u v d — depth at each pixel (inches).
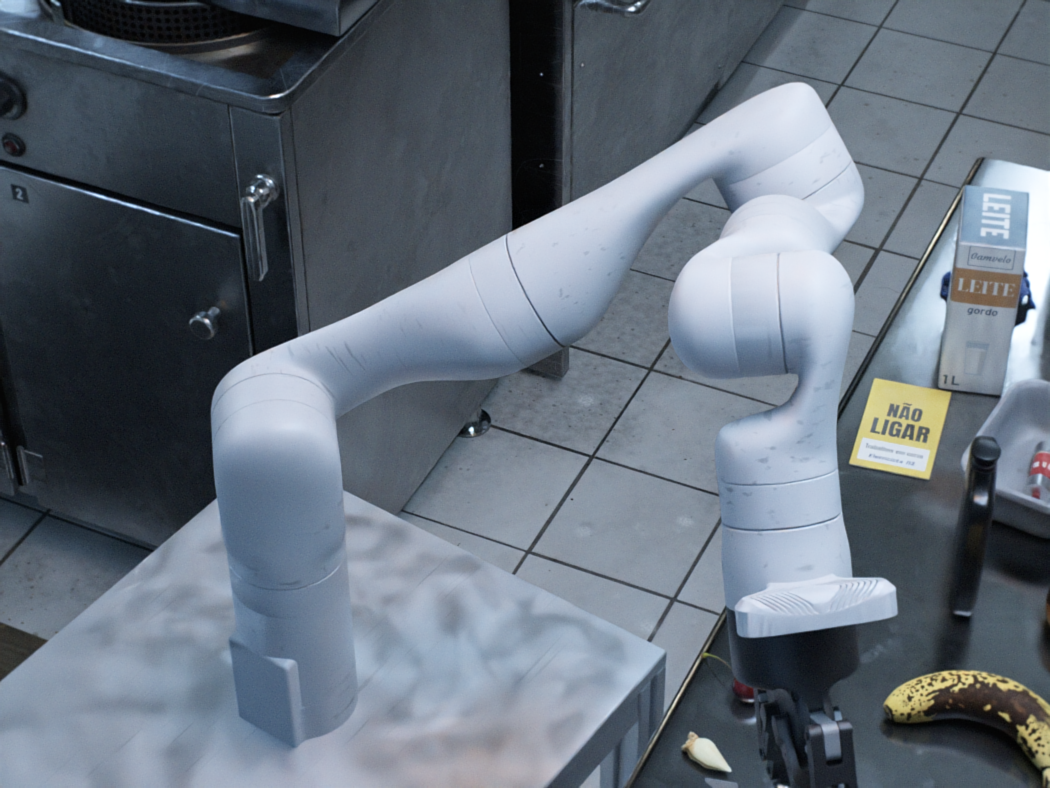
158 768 70.82
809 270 49.75
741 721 68.16
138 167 101.76
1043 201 88.35
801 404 49.97
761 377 135.38
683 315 50.16
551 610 75.86
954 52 162.83
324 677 70.18
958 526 71.03
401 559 77.79
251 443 63.50
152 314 107.20
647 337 138.39
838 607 49.14
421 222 112.85
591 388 134.78
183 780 70.44
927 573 72.87
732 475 50.73
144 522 117.58
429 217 113.61
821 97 158.51
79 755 71.26
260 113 96.26
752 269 50.11
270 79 96.21
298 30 101.08
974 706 67.03
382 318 64.47
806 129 60.66
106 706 72.81
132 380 110.89
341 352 65.27
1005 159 152.50
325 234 103.13
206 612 75.96
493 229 122.10
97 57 97.99
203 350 107.15
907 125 155.72
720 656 70.18
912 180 150.74
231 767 70.82
